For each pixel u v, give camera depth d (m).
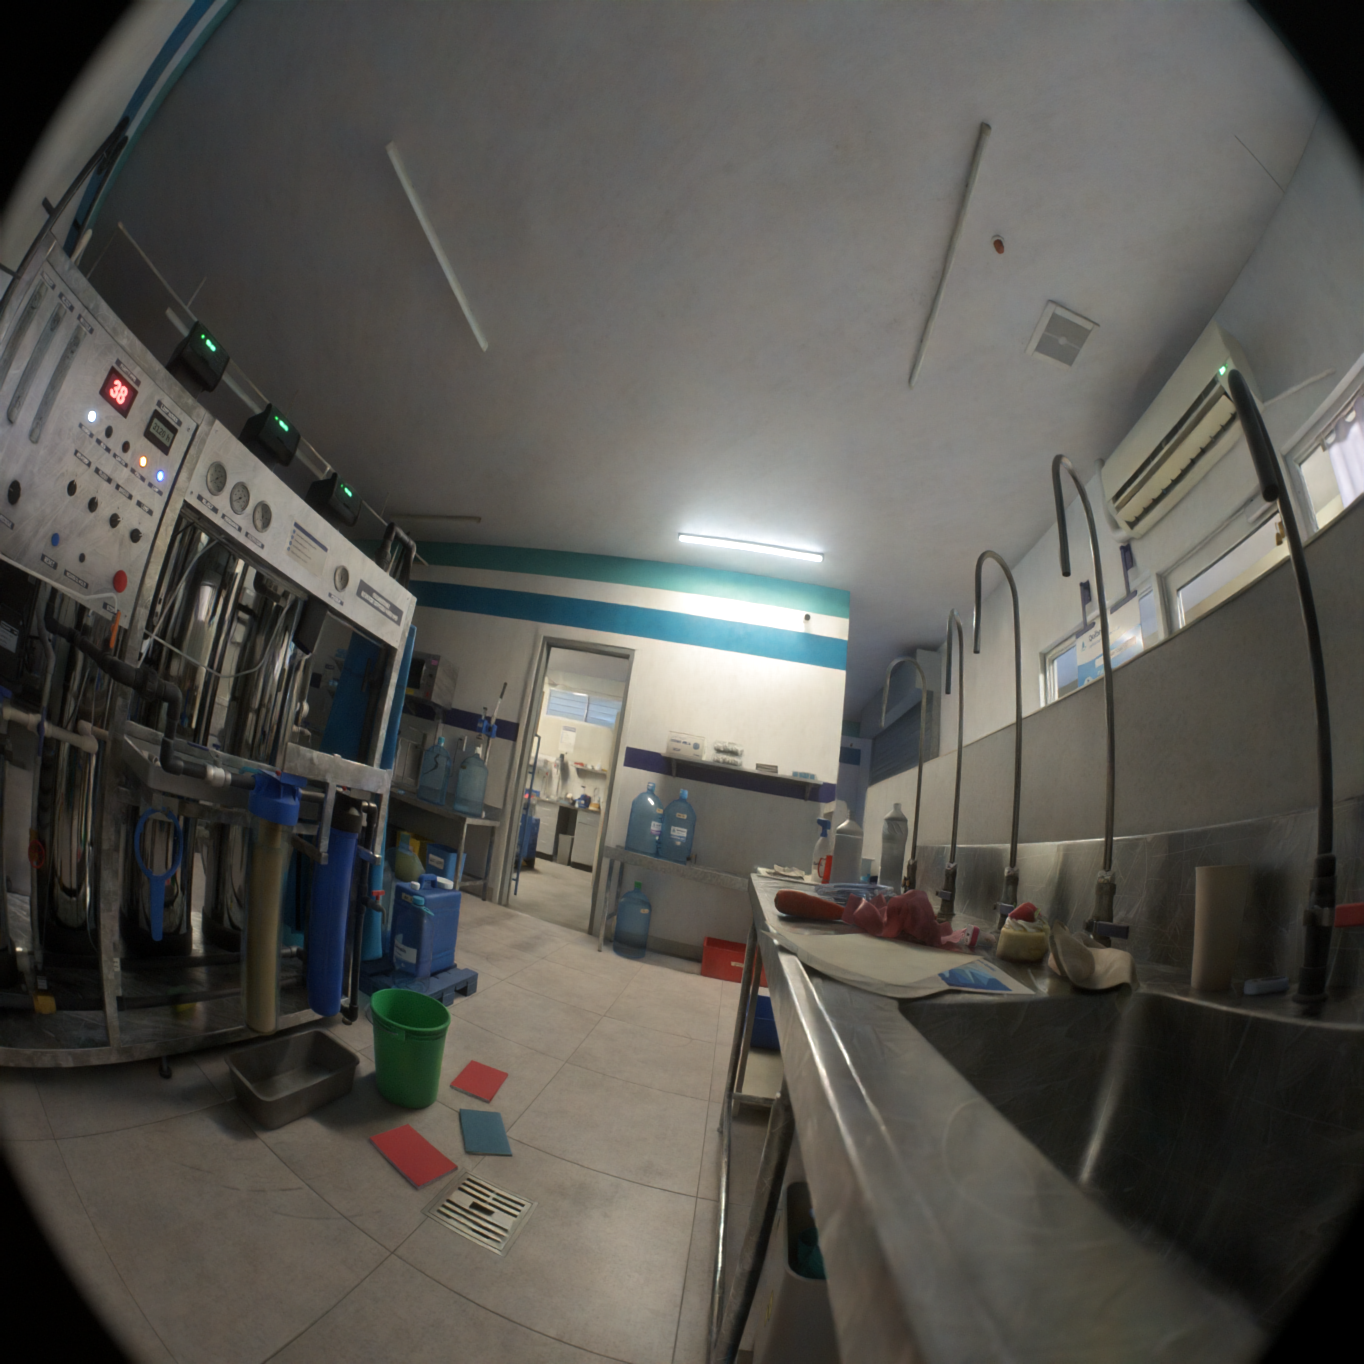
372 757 1.510
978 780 1.272
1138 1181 0.235
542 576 4.607
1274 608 0.309
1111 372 1.581
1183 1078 0.240
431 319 2.188
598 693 8.840
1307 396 0.546
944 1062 0.251
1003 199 1.174
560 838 7.871
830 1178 0.154
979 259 1.445
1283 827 0.257
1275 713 0.304
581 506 3.874
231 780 0.745
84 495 0.366
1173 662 0.533
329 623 4.793
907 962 0.547
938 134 1.064
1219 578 2.316
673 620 4.388
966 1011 0.388
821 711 4.100
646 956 3.609
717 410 2.682
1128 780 0.627
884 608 4.453
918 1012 0.393
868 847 2.404
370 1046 1.261
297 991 1.175
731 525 3.767
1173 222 0.811
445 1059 1.406
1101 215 1.004
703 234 1.699
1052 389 1.844
